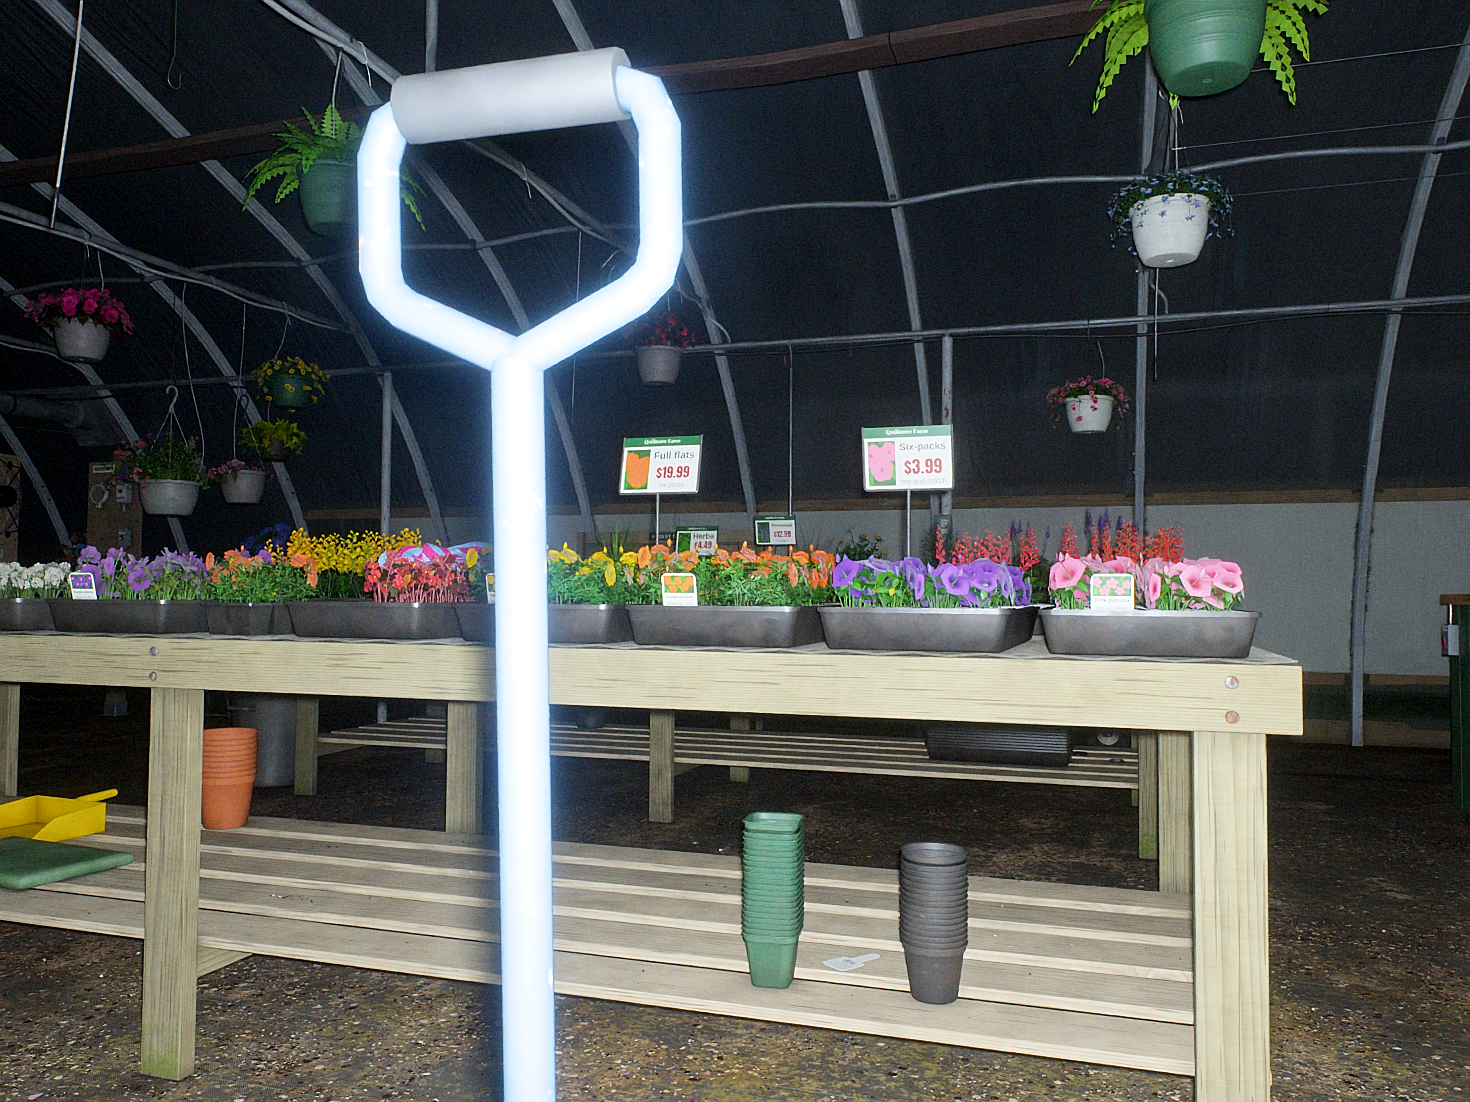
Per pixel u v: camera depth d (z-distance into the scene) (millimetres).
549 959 474
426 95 464
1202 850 1491
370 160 478
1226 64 2314
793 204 5861
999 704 1544
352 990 2466
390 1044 2173
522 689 465
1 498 7322
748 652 1663
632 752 4457
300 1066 2070
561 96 449
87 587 2087
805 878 2511
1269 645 6771
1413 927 2996
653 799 4302
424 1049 2151
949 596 1626
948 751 4290
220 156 4422
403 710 8273
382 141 478
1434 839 4093
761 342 6532
